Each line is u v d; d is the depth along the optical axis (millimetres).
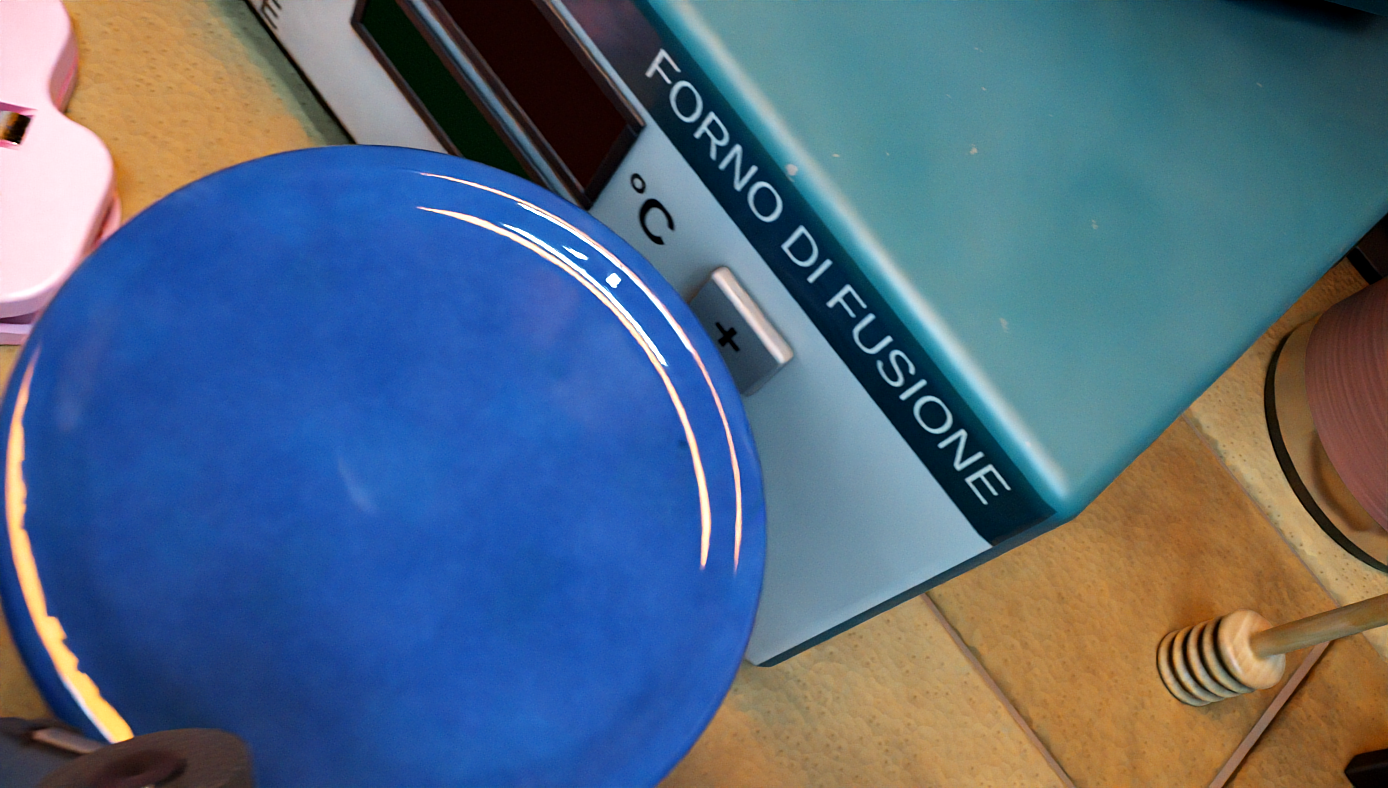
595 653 197
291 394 195
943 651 333
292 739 176
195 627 177
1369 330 383
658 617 203
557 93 240
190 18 322
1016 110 232
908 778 315
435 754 182
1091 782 335
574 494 206
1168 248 233
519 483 203
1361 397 379
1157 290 228
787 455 243
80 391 182
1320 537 401
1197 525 384
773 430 242
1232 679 339
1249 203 247
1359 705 380
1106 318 220
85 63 307
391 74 276
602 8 221
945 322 206
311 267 204
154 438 185
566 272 222
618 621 201
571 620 198
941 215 215
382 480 195
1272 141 258
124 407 185
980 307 210
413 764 181
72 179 272
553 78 238
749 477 216
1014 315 212
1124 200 234
